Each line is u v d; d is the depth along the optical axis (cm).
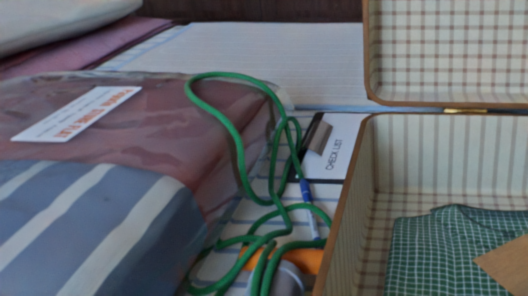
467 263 48.6
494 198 60.8
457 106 59.2
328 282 35.2
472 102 59.0
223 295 48.2
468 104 59.1
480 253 50.3
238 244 55.6
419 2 62.5
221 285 46.9
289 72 106.4
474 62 63.6
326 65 110.1
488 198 60.8
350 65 109.7
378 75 65.2
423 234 53.1
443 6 62.3
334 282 37.6
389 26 63.6
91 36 131.3
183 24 251.9
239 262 47.2
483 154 60.1
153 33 139.0
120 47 126.3
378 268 50.0
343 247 41.7
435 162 61.2
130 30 137.0
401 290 45.1
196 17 250.5
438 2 62.3
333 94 94.0
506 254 49.7
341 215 40.9
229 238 54.9
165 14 251.2
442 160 61.0
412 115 59.0
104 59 117.9
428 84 64.9
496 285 46.1
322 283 33.8
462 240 52.4
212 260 53.5
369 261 51.0
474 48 63.2
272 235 50.3
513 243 51.3
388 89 65.3
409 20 63.2
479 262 48.7
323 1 240.5
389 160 61.7
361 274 49.3
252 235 54.1
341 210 41.5
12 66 109.8
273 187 64.0
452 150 60.3
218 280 47.2
